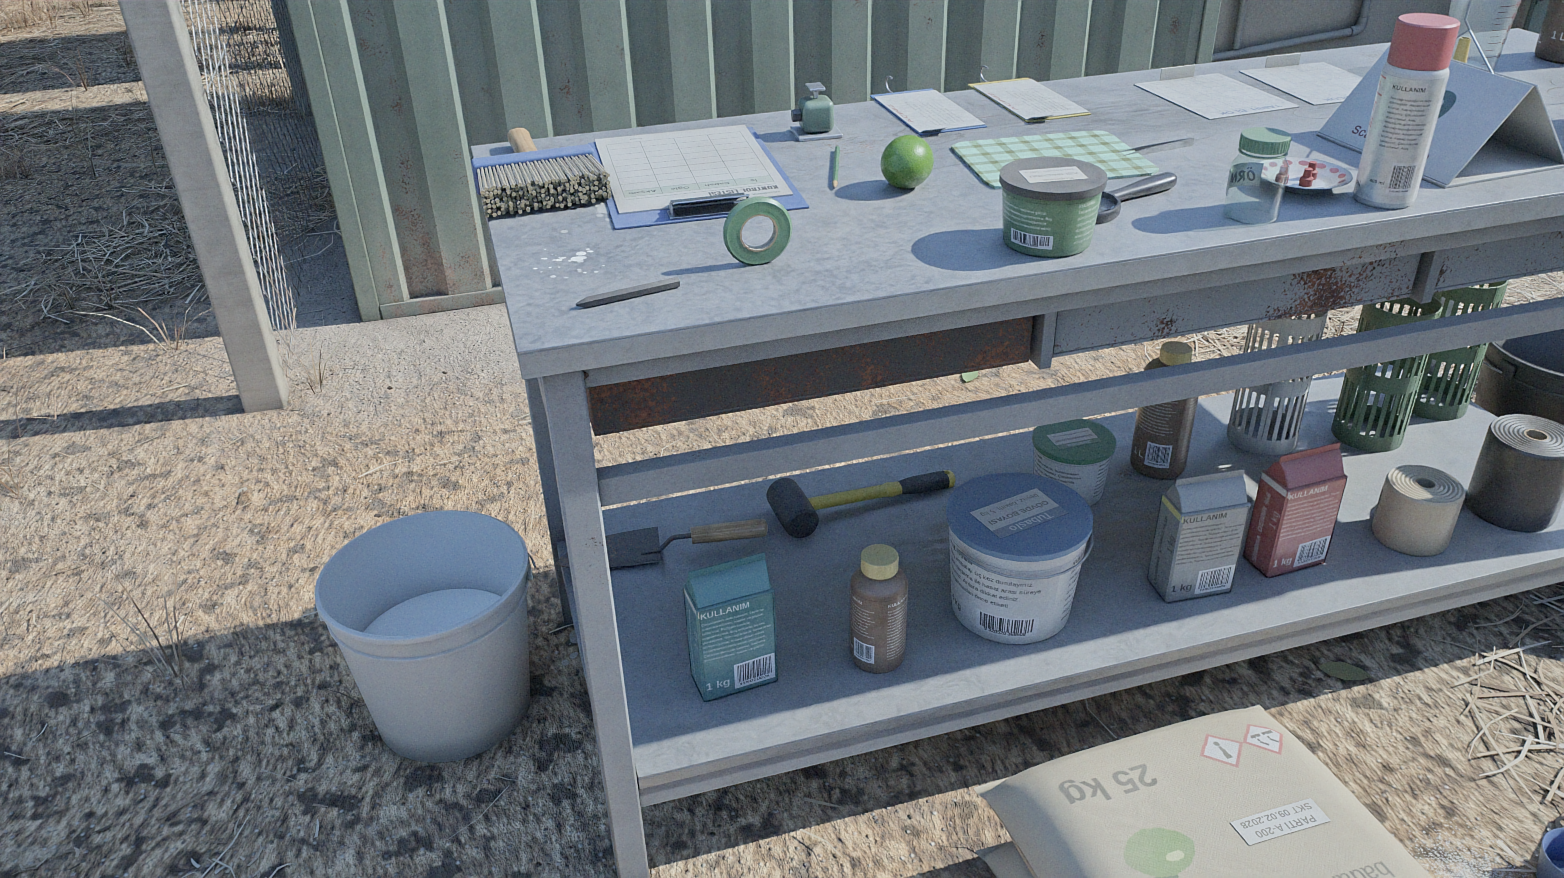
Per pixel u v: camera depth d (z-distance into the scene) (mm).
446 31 2762
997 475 1721
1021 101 1733
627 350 1143
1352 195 1395
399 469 2452
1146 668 1654
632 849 1530
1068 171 1267
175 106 2307
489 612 1641
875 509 1948
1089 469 1885
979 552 1591
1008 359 1412
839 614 1728
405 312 3059
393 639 1595
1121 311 1424
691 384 1306
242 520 2308
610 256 1297
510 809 1689
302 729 1830
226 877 1602
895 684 1603
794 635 1692
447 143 2883
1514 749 1729
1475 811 1646
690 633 1561
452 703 1696
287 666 1953
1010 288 1234
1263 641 1698
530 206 1408
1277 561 1757
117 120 4600
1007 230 1278
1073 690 1633
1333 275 1491
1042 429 1951
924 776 1722
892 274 1238
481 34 2799
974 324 1278
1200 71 1857
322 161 4133
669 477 1265
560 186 1401
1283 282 1474
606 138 1629
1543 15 4682
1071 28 3197
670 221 1371
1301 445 2079
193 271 3346
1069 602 1661
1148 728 1792
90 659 1980
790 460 1299
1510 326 1516
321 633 2020
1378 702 1823
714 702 1583
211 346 2945
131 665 1957
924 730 1587
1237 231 1312
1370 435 2101
